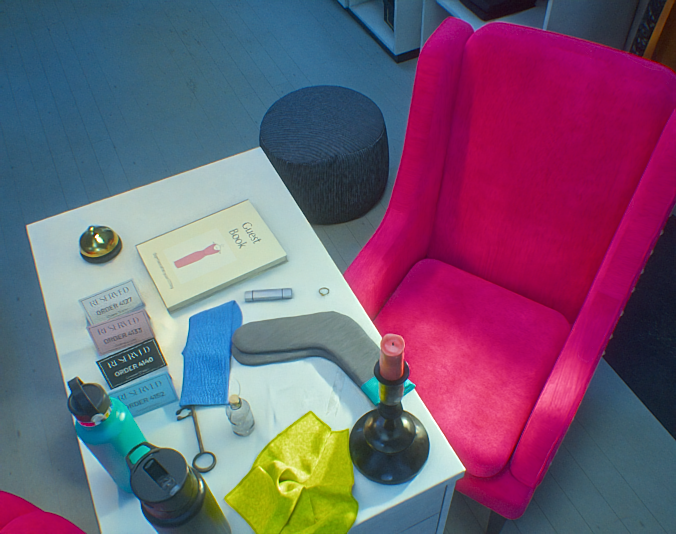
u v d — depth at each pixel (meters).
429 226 1.696
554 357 1.495
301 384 1.140
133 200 1.450
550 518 1.710
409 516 1.093
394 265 1.577
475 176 1.509
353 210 2.348
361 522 0.989
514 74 1.330
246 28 3.277
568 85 1.284
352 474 1.030
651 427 1.854
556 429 1.262
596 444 1.830
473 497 1.457
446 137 1.516
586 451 1.819
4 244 2.421
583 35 2.146
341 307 1.240
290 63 3.067
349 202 2.305
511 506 1.382
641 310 2.099
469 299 1.577
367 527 1.033
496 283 1.677
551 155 1.366
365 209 2.393
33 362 2.090
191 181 1.480
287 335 1.186
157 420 1.110
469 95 1.416
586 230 1.448
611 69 1.237
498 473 1.413
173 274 1.282
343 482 1.022
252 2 3.434
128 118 2.862
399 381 0.857
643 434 1.842
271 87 2.956
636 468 1.782
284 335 1.187
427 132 1.447
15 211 2.529
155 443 1.084
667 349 2.004
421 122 1.437
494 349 1.489
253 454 1.063
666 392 1.914
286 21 3.301
